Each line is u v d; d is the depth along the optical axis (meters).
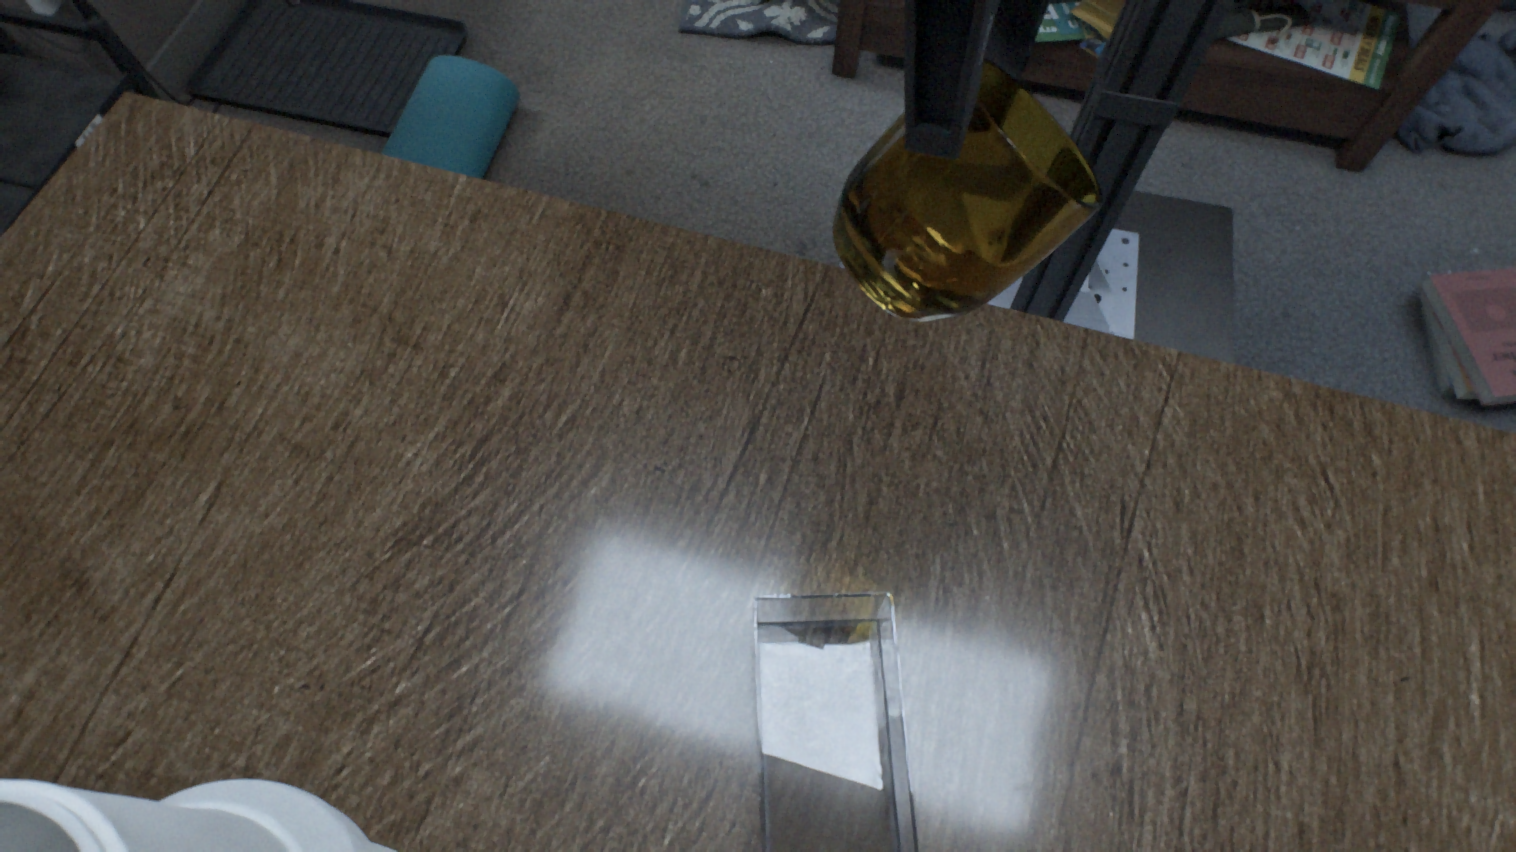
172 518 0.597
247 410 0.634
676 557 0.589
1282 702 0.552
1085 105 0.846
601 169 1.786
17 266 0.687
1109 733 0.543
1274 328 1.636
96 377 0.644
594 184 1.769
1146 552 0.594
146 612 0.569
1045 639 0.568
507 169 1.783
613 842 0.513
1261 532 0.601
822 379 0.650
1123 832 0.518
